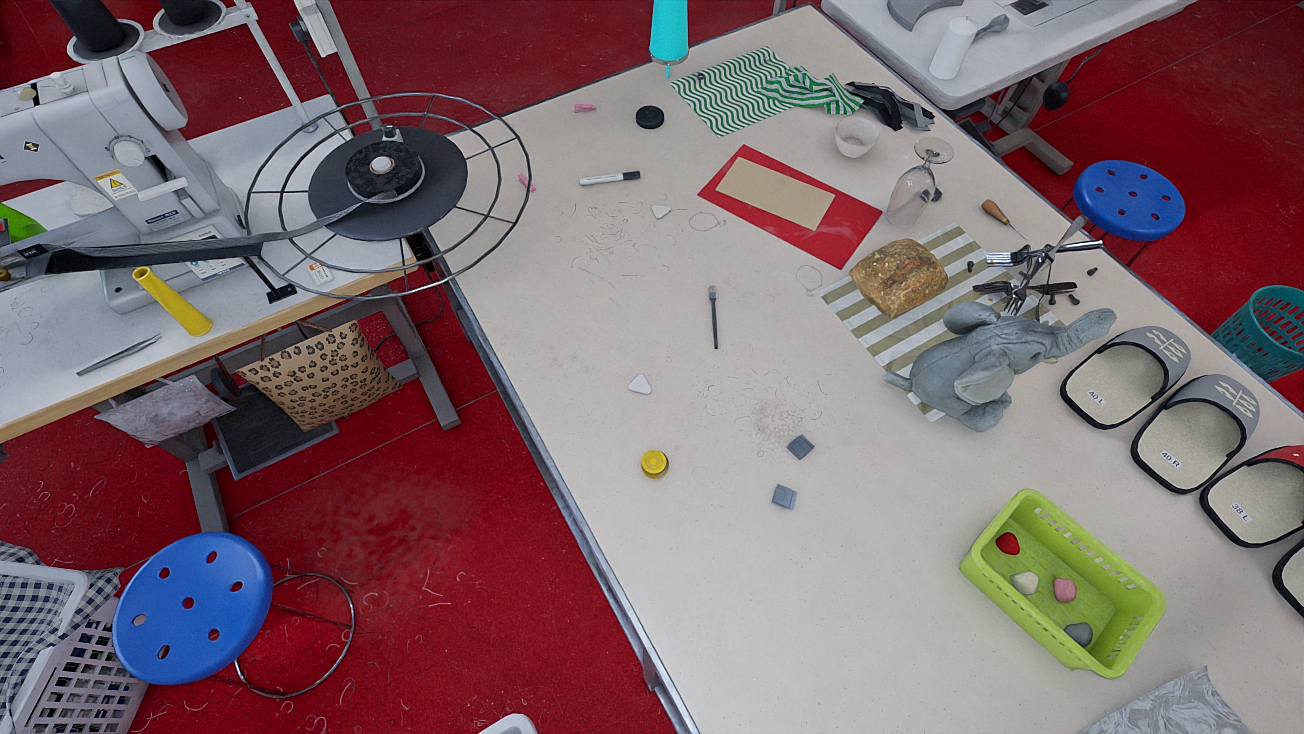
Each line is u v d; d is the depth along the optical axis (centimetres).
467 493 188.2
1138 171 191.0
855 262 134.1
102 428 197.9
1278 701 94.0
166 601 129.5
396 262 132.3
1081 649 89.1
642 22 302.2
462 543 181.0
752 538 105.5
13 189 247.3
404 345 197.2
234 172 144.8
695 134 153.2
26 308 126.2
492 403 202.8
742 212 140.5
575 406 117.3
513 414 180.8
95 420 199.2
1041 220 140.2
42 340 122.5
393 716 159.7
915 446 113.7
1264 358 208.1
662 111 154.8
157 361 120.4
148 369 120.2
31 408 115.4
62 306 126.5
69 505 185.9
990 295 130.0
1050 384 120.0
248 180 143.6
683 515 107.3
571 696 162.1
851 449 113.3
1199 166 256.7
